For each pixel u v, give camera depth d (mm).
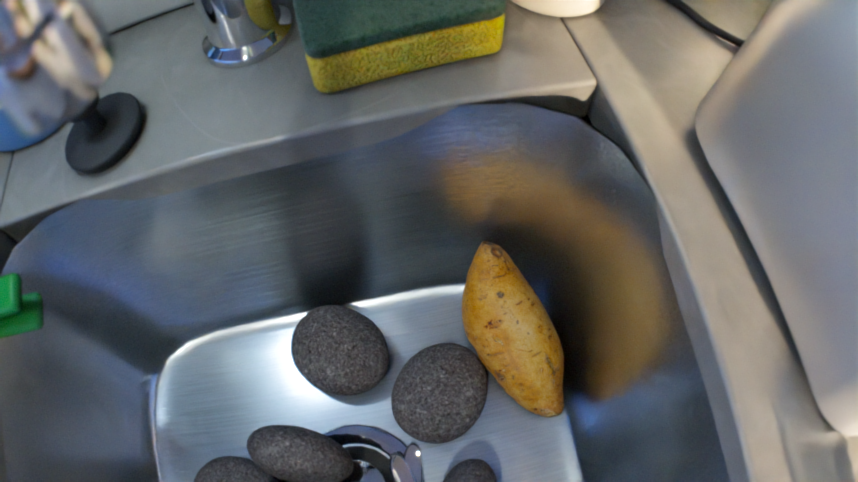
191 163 225
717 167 196
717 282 189
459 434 299
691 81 237
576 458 304
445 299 358
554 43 249
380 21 214
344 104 234
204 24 233
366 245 318
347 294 352
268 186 255
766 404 164
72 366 260
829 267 141
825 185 136
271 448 264
